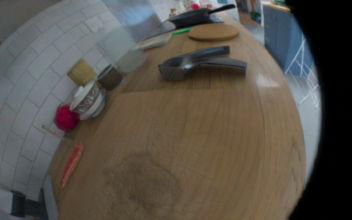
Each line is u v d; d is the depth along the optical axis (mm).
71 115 287
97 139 175
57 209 139
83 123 303
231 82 114
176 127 109
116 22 456
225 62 114
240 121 69
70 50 330
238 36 146
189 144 91
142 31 617
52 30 240
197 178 68
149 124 133
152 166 98
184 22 355
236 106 78
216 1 1230
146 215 66
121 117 173
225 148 67
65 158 252
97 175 127
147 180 91
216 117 88
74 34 319
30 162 237
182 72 158
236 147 61
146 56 342
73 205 109
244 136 60
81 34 343
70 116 278
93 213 88
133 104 176
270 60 67
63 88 344
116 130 161
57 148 337
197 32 241
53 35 252
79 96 234
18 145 203
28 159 232
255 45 100
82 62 292
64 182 182
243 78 102
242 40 132
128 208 79
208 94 107
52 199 161
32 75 235
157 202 71
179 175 78
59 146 334
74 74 288
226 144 68
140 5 555
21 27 124
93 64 424
